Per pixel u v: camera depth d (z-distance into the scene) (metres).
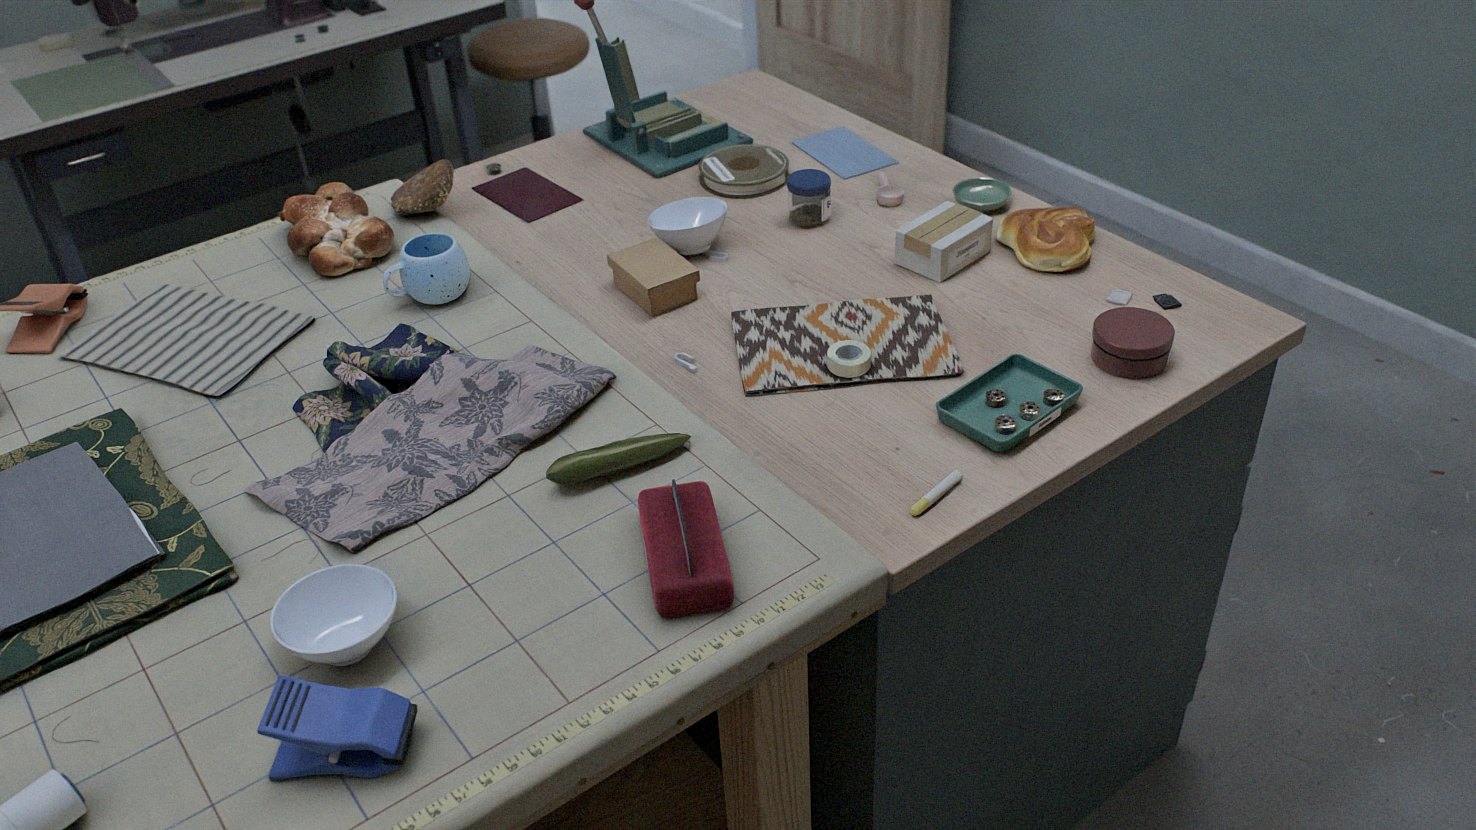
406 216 1.988
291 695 1.131
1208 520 1.834
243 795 1.127
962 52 3.908
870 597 1.328
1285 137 3.133
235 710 1.205
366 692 1.149
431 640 1.266
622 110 2.131
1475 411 2.896
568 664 1.233
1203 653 2.082
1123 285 1.774
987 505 1.421
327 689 1.148
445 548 1.373
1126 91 3.467
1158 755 2.170
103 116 2.688
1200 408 1.649
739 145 2.127
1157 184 3.508
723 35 4.879
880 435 1.529
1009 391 1.582
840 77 4.197
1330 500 2.679
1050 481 1.455
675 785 1.821
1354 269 3.126
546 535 1.382
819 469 1.483
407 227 1.959
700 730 2.014
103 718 1.205
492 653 1.249
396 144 3.570
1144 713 2.037
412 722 1.152
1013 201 1.983
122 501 1.414
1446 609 2.421
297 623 1.253
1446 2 2.699
